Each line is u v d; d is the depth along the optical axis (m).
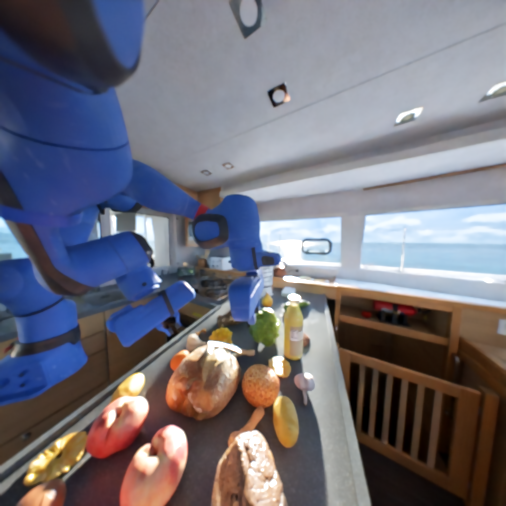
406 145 0.896
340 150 0.987
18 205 0.169
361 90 0.613
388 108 0.686
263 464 0.223
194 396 0.358
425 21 0.424
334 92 0.624
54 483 0.230
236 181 1.508
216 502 0.214
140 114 0.757
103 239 0.316
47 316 0.432
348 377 0.962
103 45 0.077
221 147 0.995
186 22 0.438
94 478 0.268
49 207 0.183
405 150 0.863
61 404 0.805
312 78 0.574
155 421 0.353
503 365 0.671
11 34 0.067
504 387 0.648
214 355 0.435
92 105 0.146
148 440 0.319
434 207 1.110
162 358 0.541
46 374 0.426
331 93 0.628
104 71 0.088
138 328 0.373
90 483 0.262
